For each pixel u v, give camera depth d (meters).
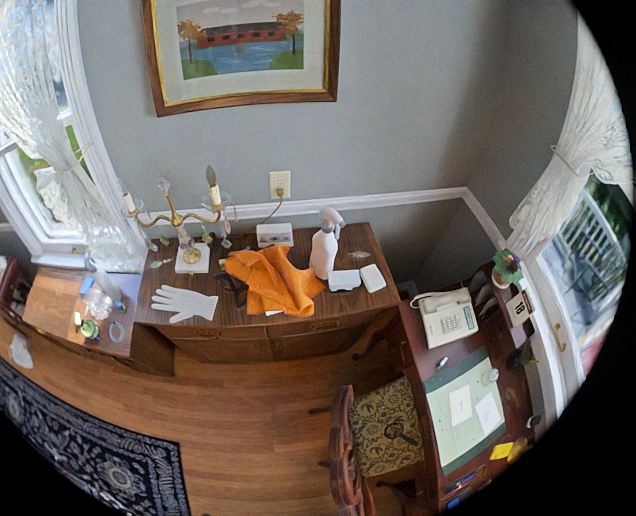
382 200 0.939
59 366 0.921
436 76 0.631
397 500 0.356
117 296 0.889
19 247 0.943
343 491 0.181
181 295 0.754
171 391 1.050
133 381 1.045
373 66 0.616
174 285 0.789
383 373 1.145
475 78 0.622
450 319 0.646
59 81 16.024
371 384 1.101
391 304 0.727
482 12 0.435
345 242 0.931
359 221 1.036
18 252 0.976
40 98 0.383
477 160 0.880
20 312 0.901
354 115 0.720
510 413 0.277
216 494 0.499
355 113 0.715
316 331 0.857
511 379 0.394
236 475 0.644
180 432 0.837
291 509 0.431
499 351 0.487
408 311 0.733
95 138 0.623
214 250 0.885
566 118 0.312
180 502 0.377
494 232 0.771
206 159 0.768
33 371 0.753
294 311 0.728
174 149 0.728
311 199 0.925
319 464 0.707
